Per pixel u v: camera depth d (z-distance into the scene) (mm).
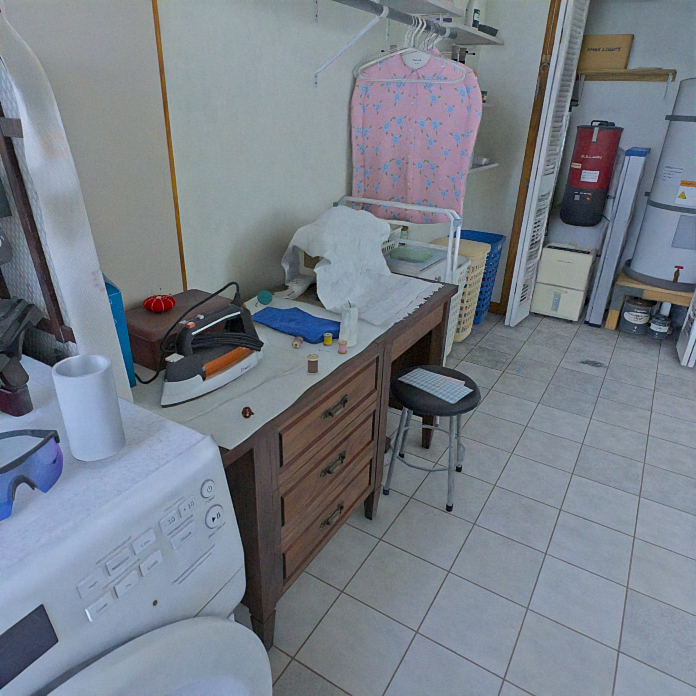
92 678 479
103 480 588
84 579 510
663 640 1484
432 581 1642
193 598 637
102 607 525
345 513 1630
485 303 3561
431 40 2653
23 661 463
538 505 1974
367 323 1585
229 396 1163
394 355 1676
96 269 762
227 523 680
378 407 1638
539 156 3116
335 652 1419
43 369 819
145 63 1295
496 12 3134
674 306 3660
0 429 668
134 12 1238
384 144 2181
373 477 1756
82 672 484
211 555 658
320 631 1474
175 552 607
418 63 2024
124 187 1331
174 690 564
